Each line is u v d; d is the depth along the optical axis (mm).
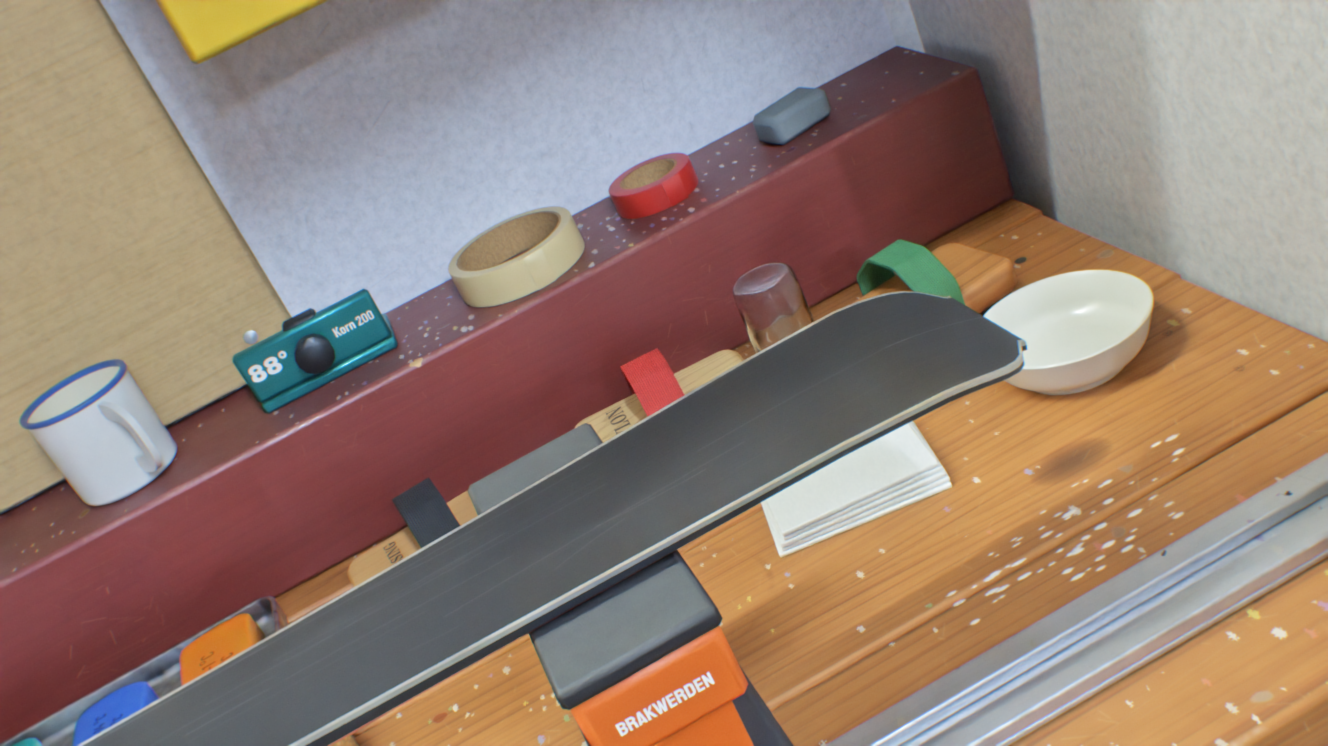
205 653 849
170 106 908
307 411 897
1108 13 797
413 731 741
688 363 955
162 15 886
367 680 505
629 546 507
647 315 932
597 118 999
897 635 655
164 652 879
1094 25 817
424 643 510
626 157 1017
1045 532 672
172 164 902
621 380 944
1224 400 702
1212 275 836
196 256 928
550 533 538
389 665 507
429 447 918
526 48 965
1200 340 754
